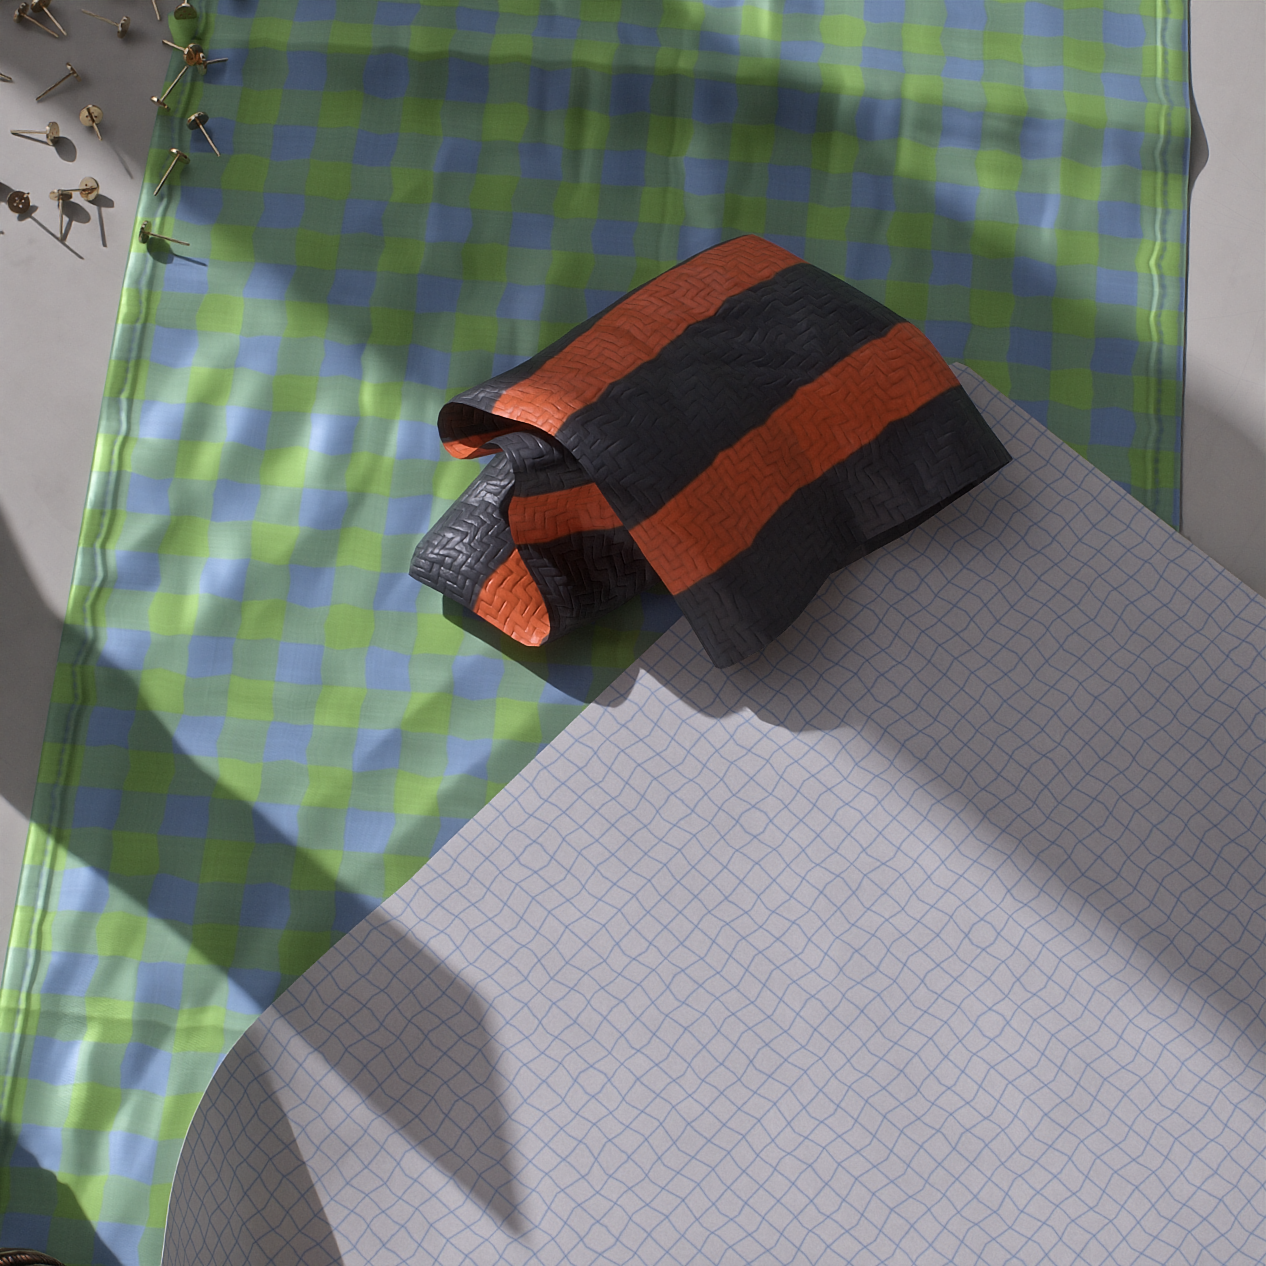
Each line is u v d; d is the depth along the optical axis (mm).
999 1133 693
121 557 751
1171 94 816
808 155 806
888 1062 700
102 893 714
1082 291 790
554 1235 681
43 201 796
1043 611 750
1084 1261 681
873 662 743
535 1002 704
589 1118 693
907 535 758
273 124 807
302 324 781
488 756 731
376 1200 683
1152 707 740
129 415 768
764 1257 680
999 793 729
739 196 800
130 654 740
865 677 742
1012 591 752
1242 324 788
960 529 759
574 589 733
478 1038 700
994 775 731
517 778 728
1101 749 735
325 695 737
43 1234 679
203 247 790
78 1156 687
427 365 776
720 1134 692
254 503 758
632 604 749
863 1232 683
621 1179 687
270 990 705
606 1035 701
